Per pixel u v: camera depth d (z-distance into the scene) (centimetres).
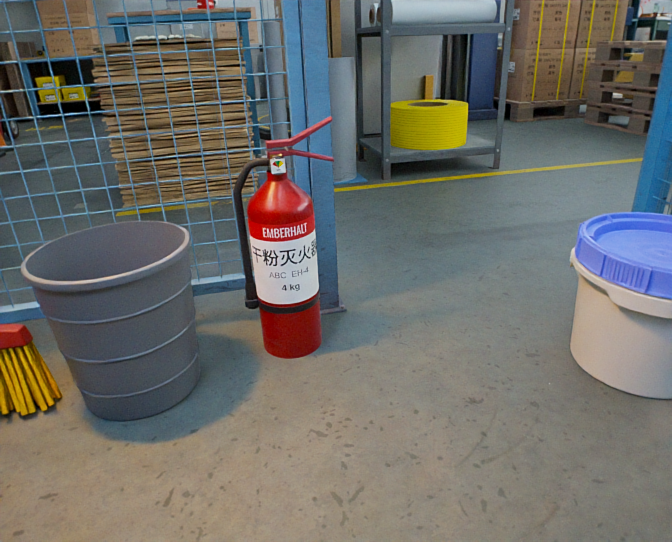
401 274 137.5
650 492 69.3
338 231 169.9
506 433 81.3
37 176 264.3
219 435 83.2
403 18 206.0
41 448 81.2
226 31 512.6
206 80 194.4
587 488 70.5
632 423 82.0
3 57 455.5
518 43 362.1
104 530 66.9
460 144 236.6
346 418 86.0
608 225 97.8
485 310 118.0
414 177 231.8
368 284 132.6
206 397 92.3
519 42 360.7
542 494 70.0
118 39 241.3
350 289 130.3
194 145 203.6
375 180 229.1
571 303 119.5
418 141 230.9
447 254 149.0
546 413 85.2
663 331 80.7
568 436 80.0
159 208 201.5
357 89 250.3
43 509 70.1
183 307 86.2
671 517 65.4
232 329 114.1
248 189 217.4
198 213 193.6
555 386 91.6
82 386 84.6
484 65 370.6
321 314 118.4
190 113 197.3
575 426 82.0
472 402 88.6
